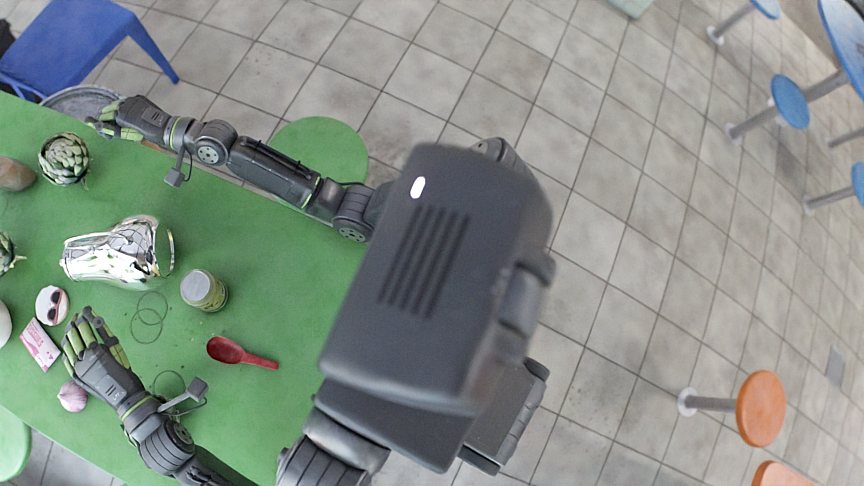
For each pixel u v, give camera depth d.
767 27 2.120
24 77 1.007
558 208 1.754
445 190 0.272
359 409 0.455
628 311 1.793
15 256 0.692
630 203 1.816
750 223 1.951
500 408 0.919
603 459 1.753
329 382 0.452
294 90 1.592
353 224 0.762
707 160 1.915
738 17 1.768
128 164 0.792
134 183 0.794
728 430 1.877
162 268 0.729
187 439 0.592
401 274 0.269
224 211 0.824
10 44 1.066
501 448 0.989
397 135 1.653
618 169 1.814
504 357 0.274
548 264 0.271
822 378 2.029
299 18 1.602
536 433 1.706
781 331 1.966
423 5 1.693
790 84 1.528
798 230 2.029
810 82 2.170
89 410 0.767
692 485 1.832
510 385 0.917
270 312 0.835
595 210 1.783
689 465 1.830
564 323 1.739
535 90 1.761
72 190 0.769
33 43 1.009
